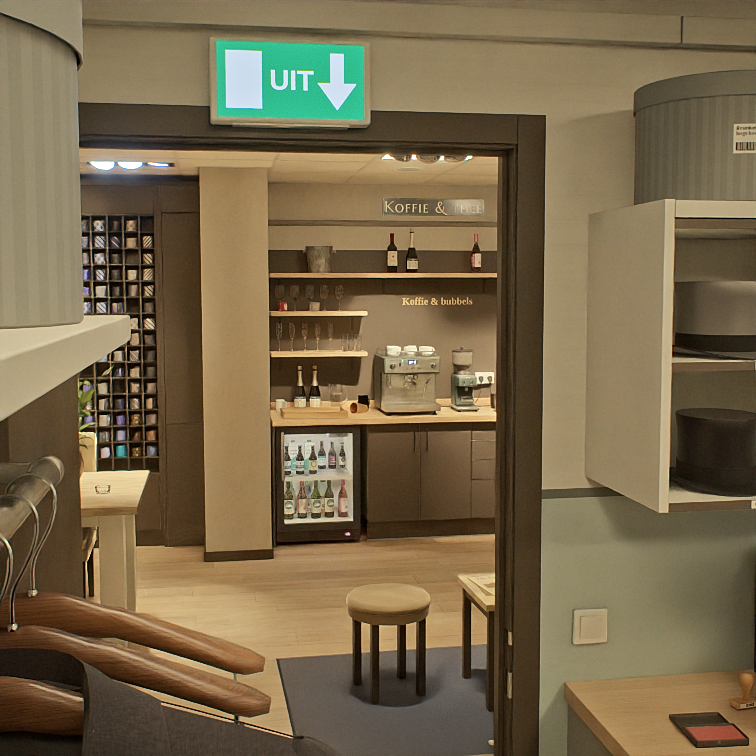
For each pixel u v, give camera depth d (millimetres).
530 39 2164
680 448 2109
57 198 696
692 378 2284
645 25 2184
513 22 2136
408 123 2144
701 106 1913
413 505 7272
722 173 1906
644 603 2339
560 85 2205
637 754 1957
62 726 706
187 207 6977
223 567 6615
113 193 6888
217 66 2028
